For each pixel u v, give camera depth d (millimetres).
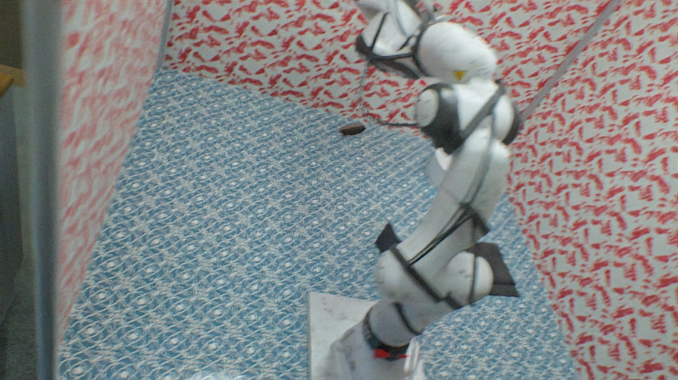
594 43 1719
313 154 1713
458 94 908
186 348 1106
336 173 1691
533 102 1933
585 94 1707
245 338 1173
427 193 1801
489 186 897
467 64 943
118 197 1306
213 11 1607
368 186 1707
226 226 1372
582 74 1741
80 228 930
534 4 1655
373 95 1874
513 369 1405
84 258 1070
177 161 1465
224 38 1675
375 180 1742
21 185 2109
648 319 1317
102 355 1033
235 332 1174
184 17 1615
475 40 963
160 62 1707
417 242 967
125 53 981
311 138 1768
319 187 1614
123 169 1373
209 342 1135
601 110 1624
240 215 1416
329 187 1631
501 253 1710
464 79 957
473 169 894
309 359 1185
